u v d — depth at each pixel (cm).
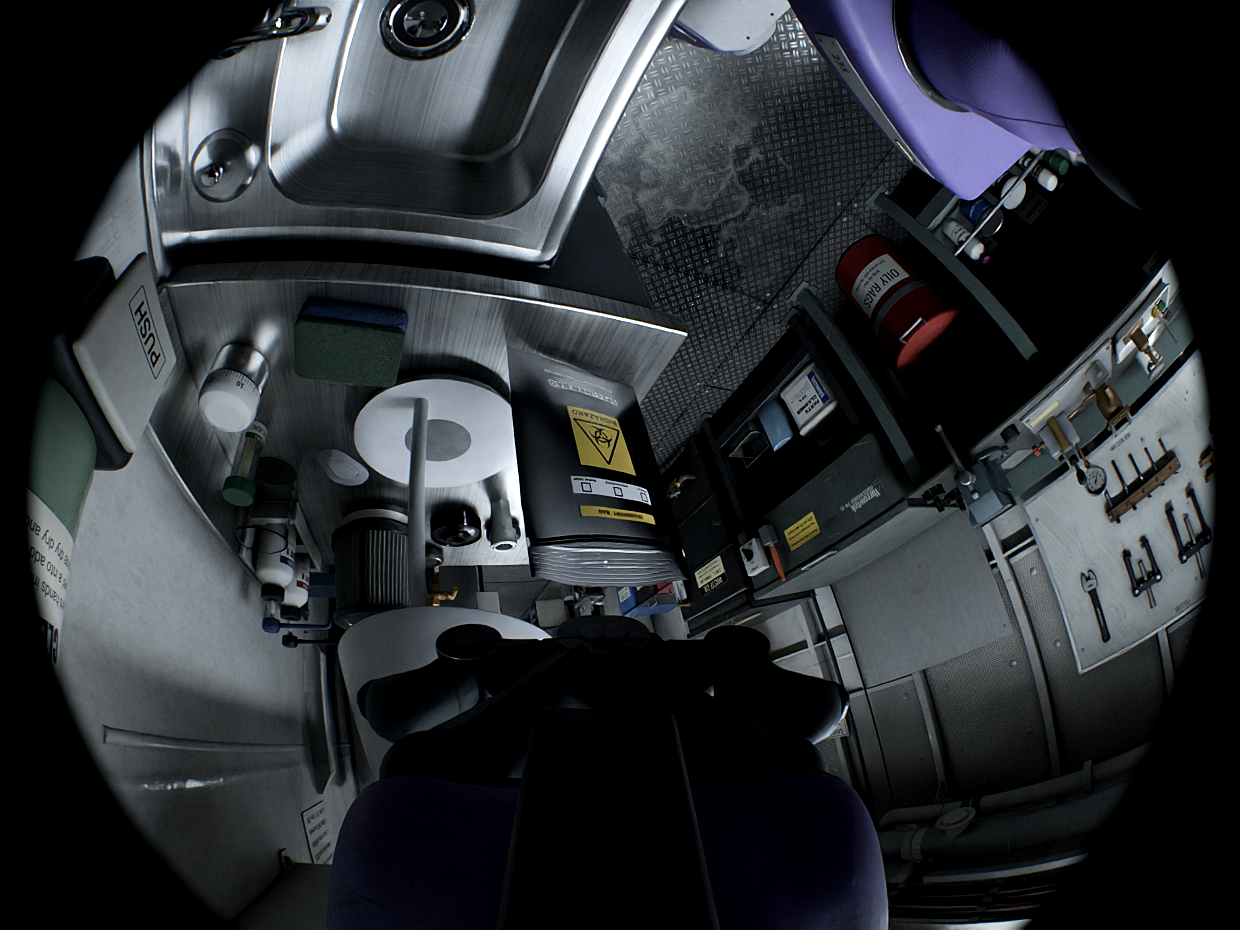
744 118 87.0
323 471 45.9
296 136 20.8
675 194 107.9
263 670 48.2
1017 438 89.0
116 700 13.0
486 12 20.4
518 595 395.9
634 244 121.7
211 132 13.6
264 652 50.1
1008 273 98.7
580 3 21.3
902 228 123.5
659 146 93.4
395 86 24.5
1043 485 110.5
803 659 216.8
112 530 16.4
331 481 48.0
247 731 37.0
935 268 142.0
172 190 14.3
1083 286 83.9
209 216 19.5
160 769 15.6
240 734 34.6
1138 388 66.4
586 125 25.2
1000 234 93.0
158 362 12.0
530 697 7.5
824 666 199.7
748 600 181.3
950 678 136.8
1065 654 92.0
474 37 22.5
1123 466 74.0
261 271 23.7
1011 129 14.1
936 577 146.9
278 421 36.8
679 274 135.1
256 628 48.2
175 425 25.1
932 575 148.7
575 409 37.0
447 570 113.6
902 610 160.2
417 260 32.0
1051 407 75.6
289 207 23.0
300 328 26.0
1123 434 73.4
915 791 136.8
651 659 9.1
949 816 88.0
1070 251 84.9
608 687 8.7
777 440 172.6
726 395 199.7
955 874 72.5
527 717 7.1
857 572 184.1
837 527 138.2
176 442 25.5
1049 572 99.8
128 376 9.7
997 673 117.5
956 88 14.7
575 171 28.6
